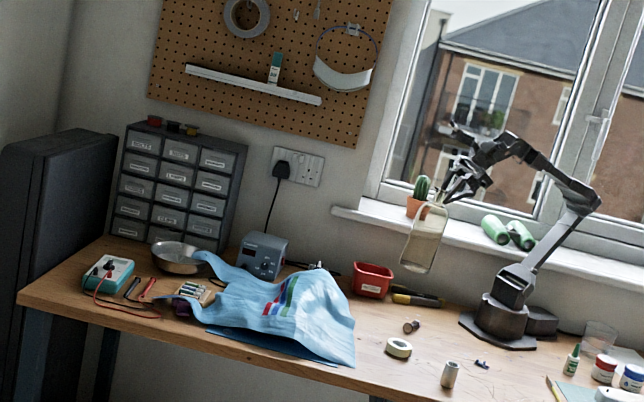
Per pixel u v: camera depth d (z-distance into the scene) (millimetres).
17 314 1410
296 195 1846
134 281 1453
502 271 1726
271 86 1665
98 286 1342
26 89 1637
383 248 1859
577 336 1819
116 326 1294
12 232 1370
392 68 1751
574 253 1971
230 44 1746
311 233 1866
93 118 1843
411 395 1277
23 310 1410
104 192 1695
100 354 1900
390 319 1621
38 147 1387
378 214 1853
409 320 1645
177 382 2000
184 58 1764
